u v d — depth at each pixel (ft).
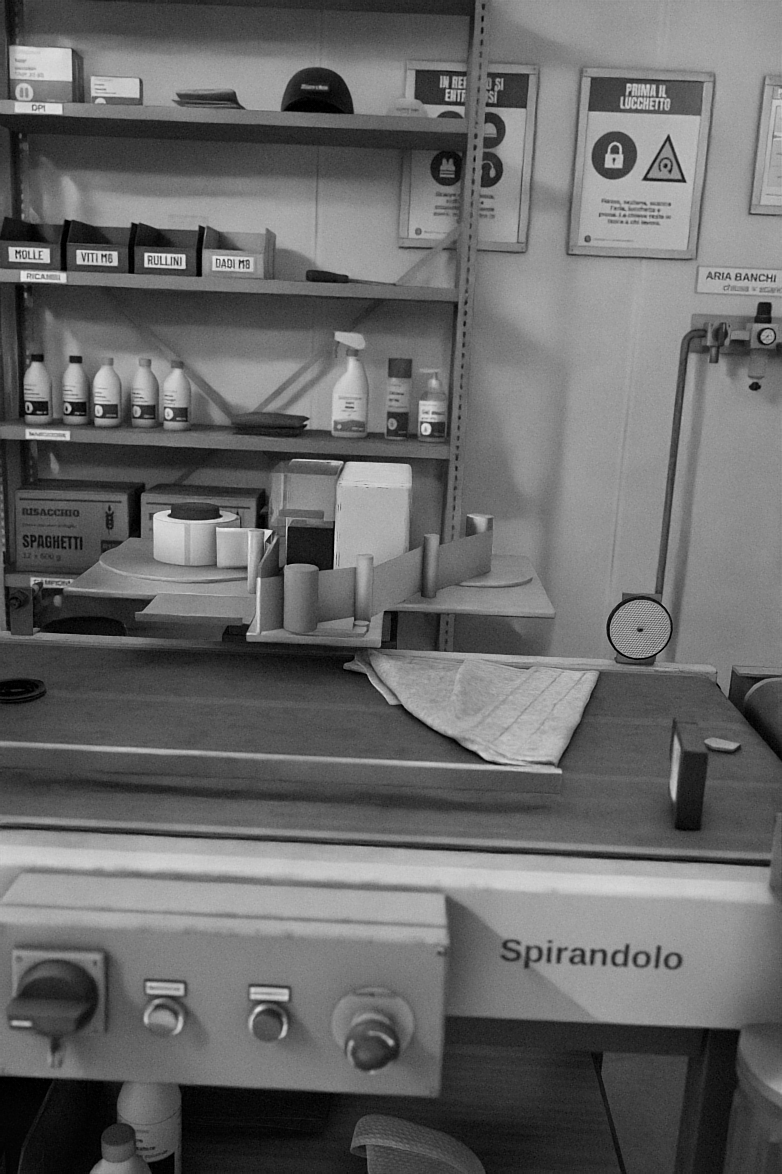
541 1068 4.779
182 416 9.219
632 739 3.769
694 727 3.222
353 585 4.421
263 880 2.774
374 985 2.574
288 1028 2.606
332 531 4.840
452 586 5.152
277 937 2.551
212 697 3.999
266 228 8.795
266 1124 4.311
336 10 9.039
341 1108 4.483
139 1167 3.526
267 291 8.692
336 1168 4.165
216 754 3.213
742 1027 2.842
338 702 4.005
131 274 8.685
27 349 9.755
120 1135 3.494
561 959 2.807
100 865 2.784
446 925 2.619
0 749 3.218
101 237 9.427
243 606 4.633
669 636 4.621
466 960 2.814
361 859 2.882
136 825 2.977
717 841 3.035
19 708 3.805
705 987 2.817
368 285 8.664
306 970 2.569
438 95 9.313
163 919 2.583
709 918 2.771
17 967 2.554
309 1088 2.643
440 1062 2.621
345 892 2.742
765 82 9.219
